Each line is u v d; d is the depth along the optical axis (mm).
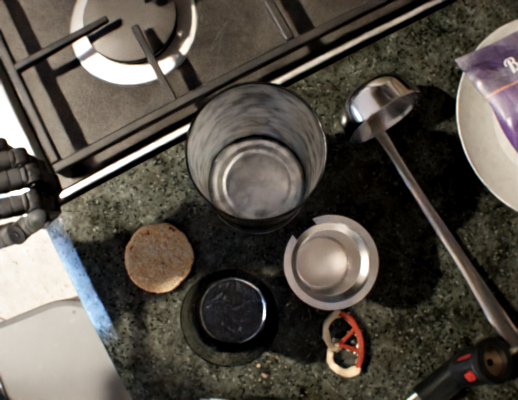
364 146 673
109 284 660
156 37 670
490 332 652
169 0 675
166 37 671
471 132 658
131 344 654
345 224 574
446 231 652
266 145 670
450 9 688
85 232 666
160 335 654
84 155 636
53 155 636
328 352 640
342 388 647
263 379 649
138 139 684
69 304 1313
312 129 509
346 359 650
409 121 675
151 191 670
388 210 666
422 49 683
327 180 669
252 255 662
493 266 659
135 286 660
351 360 650
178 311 657
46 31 697
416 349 651
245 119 591
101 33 670
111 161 681
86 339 1304
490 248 661
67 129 685
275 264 661
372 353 651
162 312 657
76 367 1298
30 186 434
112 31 669
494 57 653
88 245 664
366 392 647
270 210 664
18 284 1565
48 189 449
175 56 689
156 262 651
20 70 651
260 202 664
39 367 1299
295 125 560
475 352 587
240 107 543
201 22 696
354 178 670
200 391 648
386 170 670
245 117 583
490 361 597
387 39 685
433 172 670
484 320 653
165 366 651
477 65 646
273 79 674
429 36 685
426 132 674
